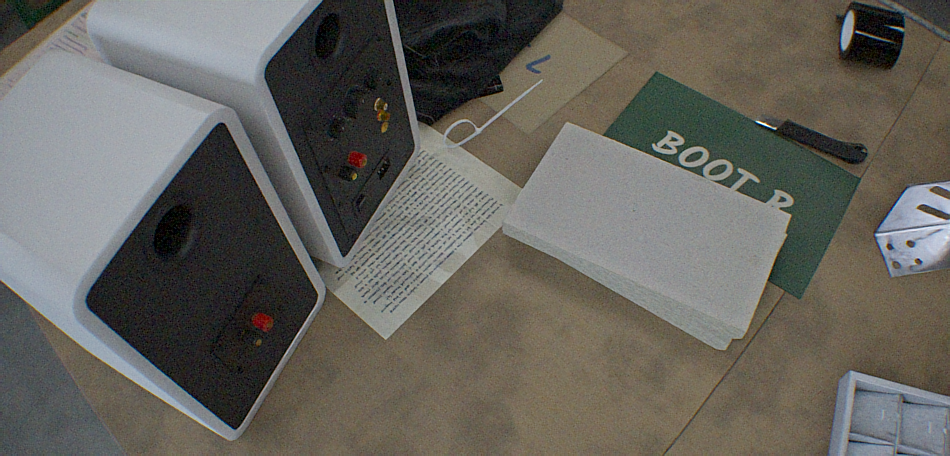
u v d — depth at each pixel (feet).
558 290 2.460
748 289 2.228
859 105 2.835
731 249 2.311
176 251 1.663
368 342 2.398
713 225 2.365
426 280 2.513
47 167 1.541
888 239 2.463
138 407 2.304
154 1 1.848
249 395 2.203
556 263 2.518
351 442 2.209
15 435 5.133
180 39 1.758
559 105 2.911
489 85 2.978
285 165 1.996
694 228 2.365
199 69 1.764
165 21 1.792
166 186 1.533
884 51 2.775
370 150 2.405
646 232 2.370
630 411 2.207
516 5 3.220
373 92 2.278
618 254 2.333
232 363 2.023
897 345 2.241
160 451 2.214
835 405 2.152
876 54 2.799
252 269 1.989
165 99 1.626
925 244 2.438
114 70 1.720
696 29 3.128
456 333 2.397
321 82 1.988
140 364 1.631
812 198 2.590
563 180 2.507
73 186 1.501
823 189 2.608
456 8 3.074
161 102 1.621
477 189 2.712
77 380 2.369
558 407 2.233
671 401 2.214
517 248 2.561
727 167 2.693
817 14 3.159
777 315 2.345
